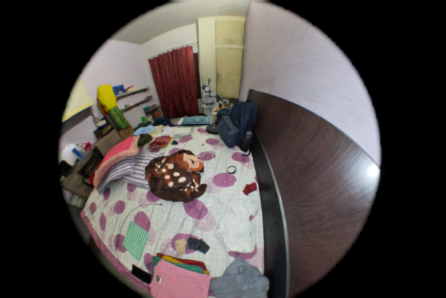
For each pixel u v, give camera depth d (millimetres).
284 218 217
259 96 575
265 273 146
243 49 1033
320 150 139
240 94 1803
